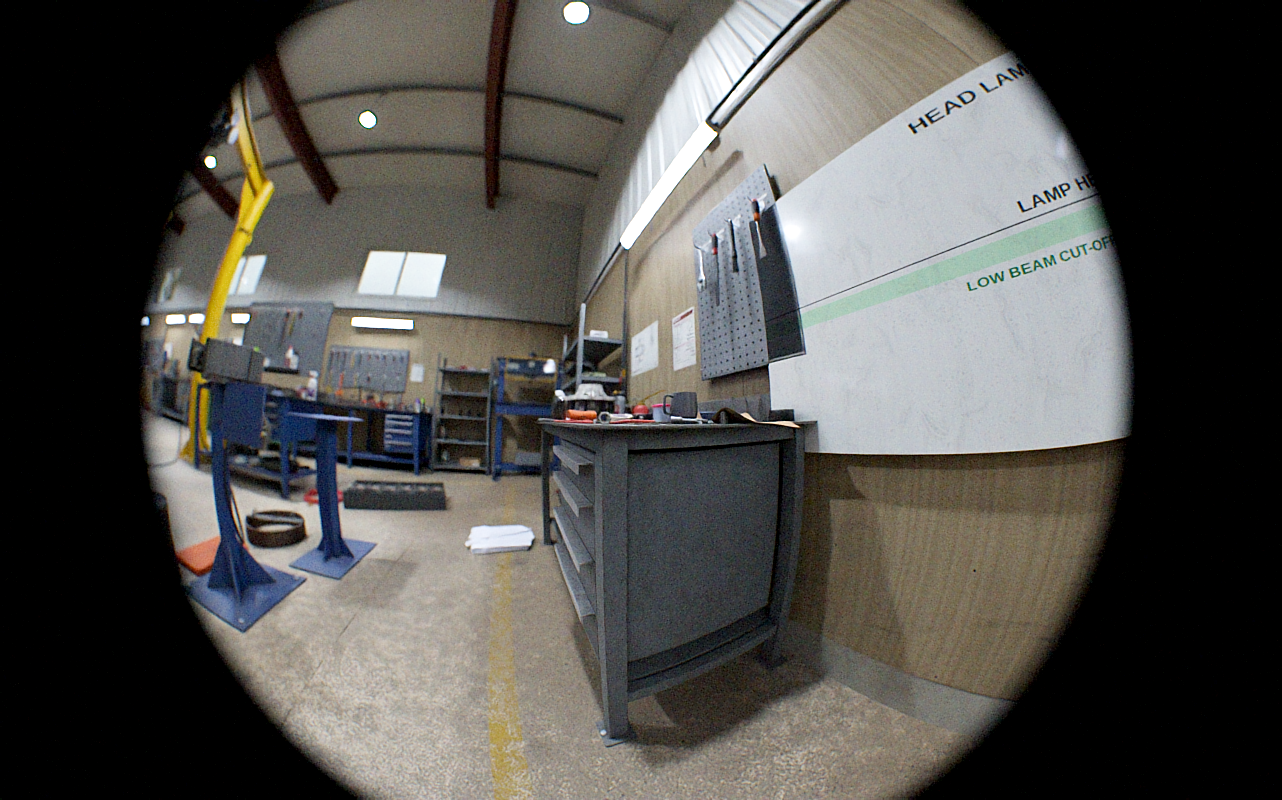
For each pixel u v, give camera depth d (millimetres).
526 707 433
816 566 646
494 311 4467
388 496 1695
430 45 1415
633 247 2331
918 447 427
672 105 1762
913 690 220
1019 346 218
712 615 584
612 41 1964
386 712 232
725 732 360
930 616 293
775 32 664
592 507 545
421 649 532
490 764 215
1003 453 252
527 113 2970
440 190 4183
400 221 3803
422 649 534
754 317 967
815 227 702
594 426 444
